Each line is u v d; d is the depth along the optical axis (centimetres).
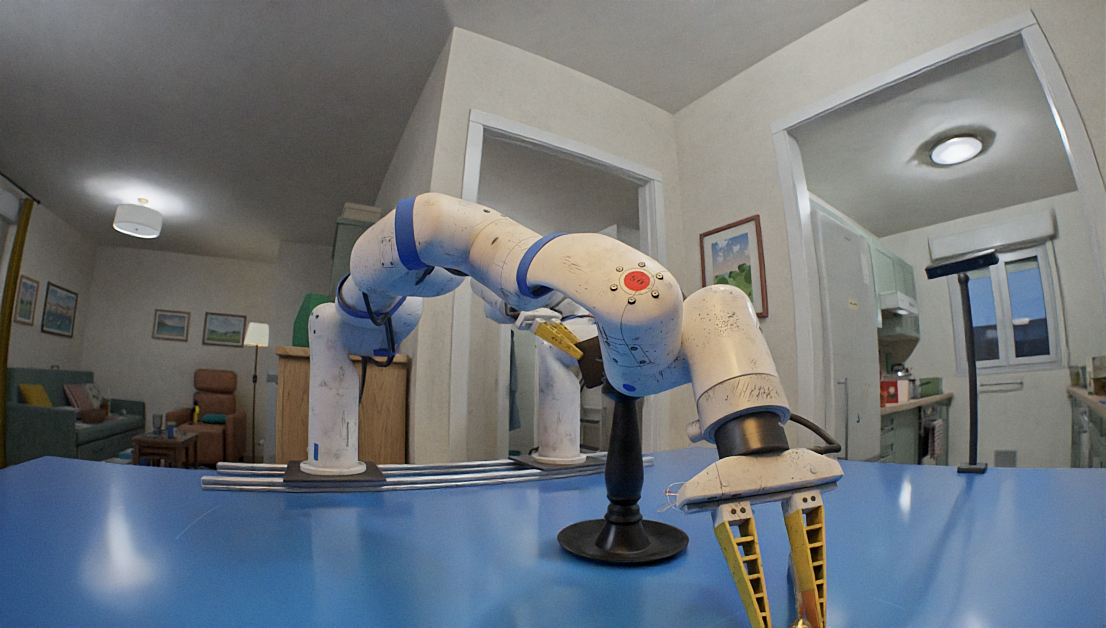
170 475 58.2
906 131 202.7
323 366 71.2
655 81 193.9
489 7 147.9
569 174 297.8
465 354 145.4
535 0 144.9
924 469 72.7
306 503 57.9
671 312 32.8
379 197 309.8
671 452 124.6
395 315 72.3
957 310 313.7
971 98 158.8
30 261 239.8
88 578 21.5
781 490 29.3
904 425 225.5
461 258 48.8
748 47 162.9
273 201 320.1
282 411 120.8
